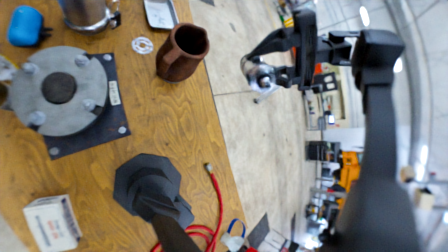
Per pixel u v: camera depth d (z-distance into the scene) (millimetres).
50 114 108
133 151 289
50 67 102
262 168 2280
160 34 339
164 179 271
